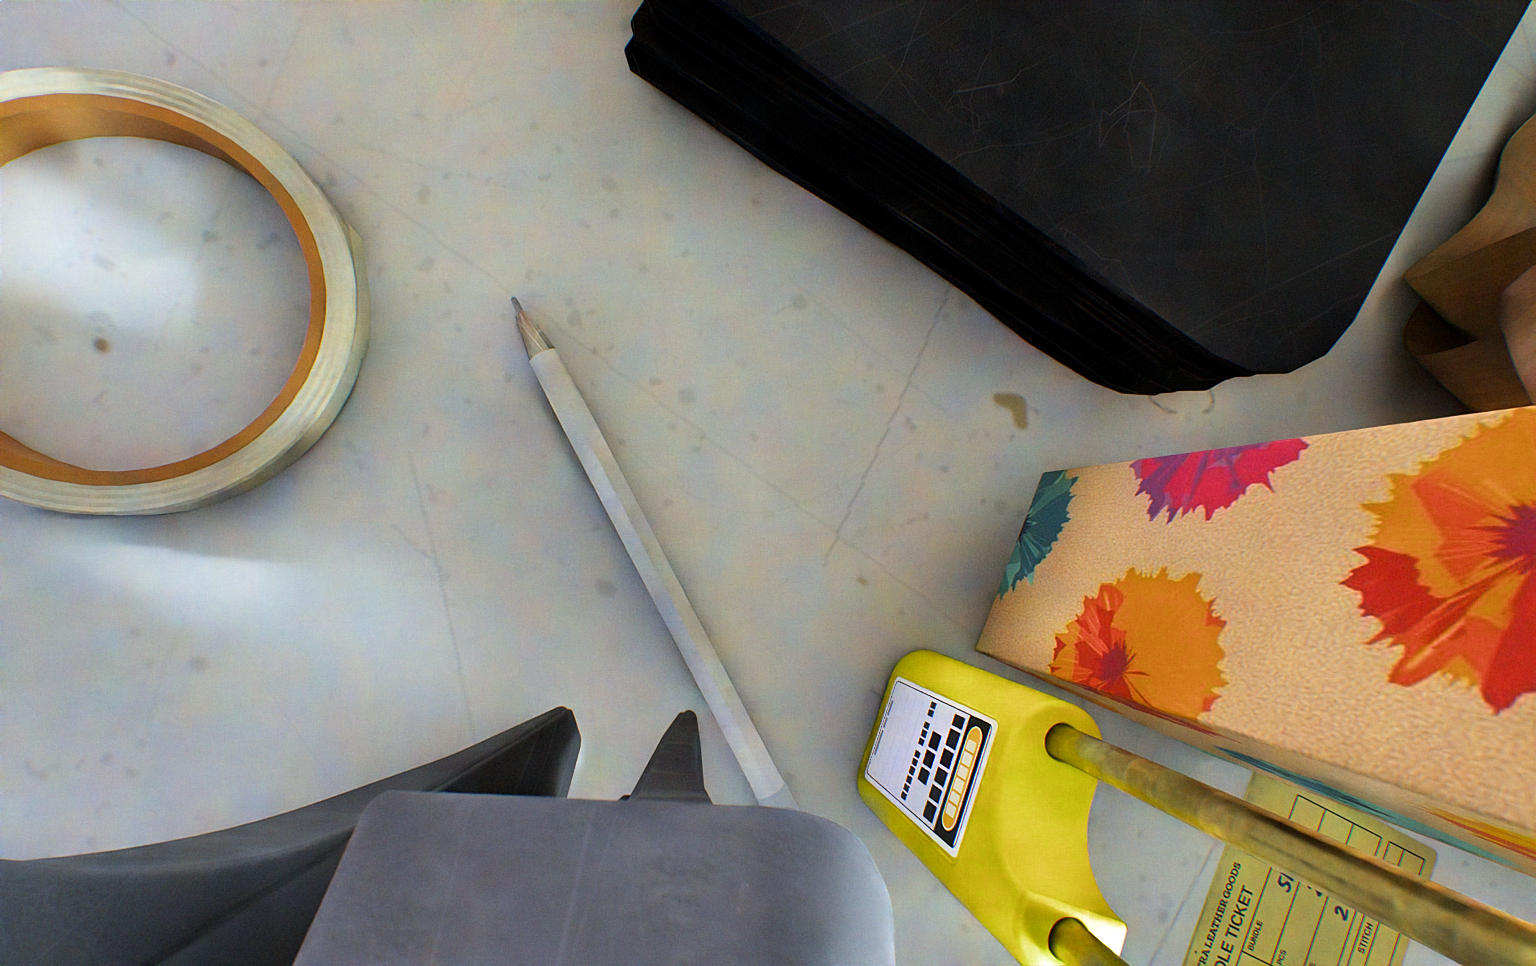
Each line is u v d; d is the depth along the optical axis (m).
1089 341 0.179
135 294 0.158
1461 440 0.099
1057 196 0.155
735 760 0.176
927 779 0.149
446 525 0.167
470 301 0.170
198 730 0.157
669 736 0.115
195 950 0.055
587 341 0.174
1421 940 0.072
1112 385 0.193
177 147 0.160
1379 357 0.212
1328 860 0.080
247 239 0.162
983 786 0.130
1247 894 0.198
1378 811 0.138
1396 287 0.214
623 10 0.178
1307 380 0.208
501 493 0.169
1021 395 0.193
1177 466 0.146
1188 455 0.144
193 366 0.159
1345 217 0.166
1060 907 0.113
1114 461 0.197
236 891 0.060
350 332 0.156
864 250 0.187
